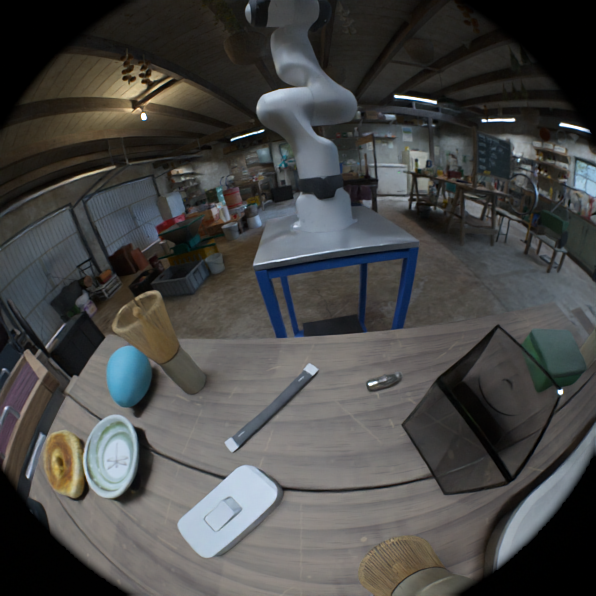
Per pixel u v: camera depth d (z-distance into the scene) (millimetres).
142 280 2228
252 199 4860
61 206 1977
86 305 2064
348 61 1561
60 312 1729
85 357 1268
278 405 160
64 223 2175
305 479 109
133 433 122
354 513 81
